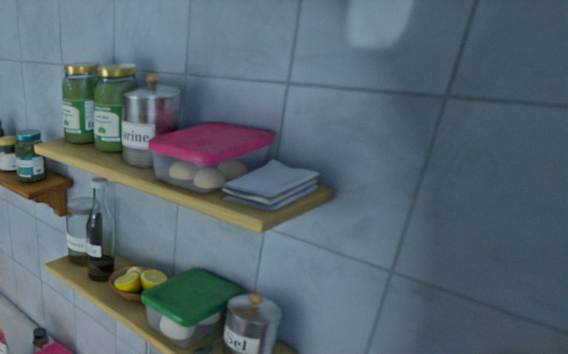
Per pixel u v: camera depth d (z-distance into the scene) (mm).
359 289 724
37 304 1777
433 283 636
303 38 679
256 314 790
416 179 615
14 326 1834
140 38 939
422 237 630
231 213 663
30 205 1572
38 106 1339
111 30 1001
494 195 554
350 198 693
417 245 638
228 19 768
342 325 766
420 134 596
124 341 1343
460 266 604
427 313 654
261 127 778
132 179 819
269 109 757
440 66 558
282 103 736
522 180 529
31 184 1295
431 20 552
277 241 819
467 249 592
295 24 683
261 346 799
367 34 611
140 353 1292
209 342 890
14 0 1275
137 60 964
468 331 619
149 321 963
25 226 1655
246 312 797
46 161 1396
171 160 854
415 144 604
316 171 723
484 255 579
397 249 662
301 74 697
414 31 569
